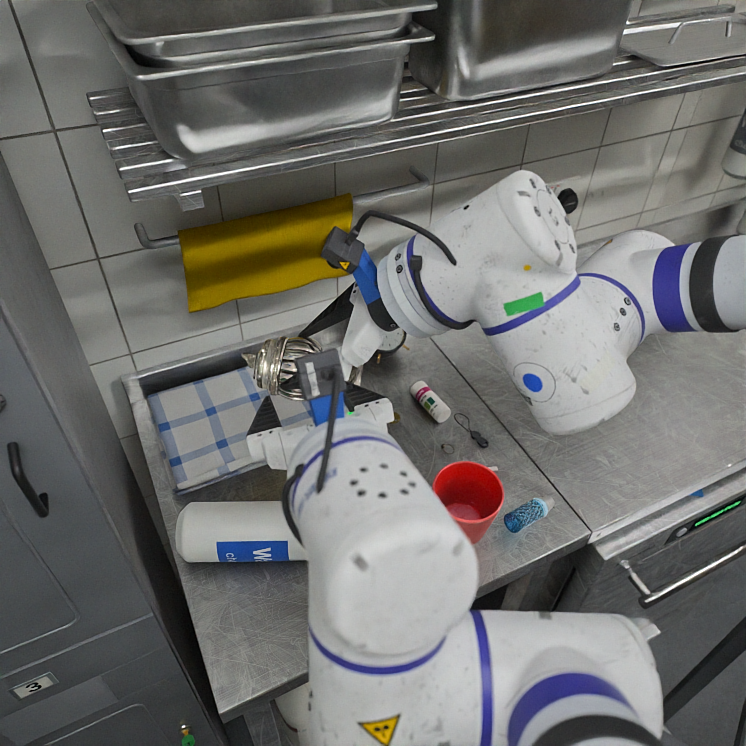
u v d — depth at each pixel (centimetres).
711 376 124.0
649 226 153.1
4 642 73.8
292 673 81.7
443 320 58.5
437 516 38.0
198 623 86.1
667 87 85.3
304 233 100.9
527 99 82.2
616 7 79.7
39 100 79.1
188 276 96.1
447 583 38.0
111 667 88.2
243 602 88.4
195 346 115.4
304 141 71.9
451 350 127.7
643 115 129.0
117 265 98.2
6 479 58.3
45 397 55.6
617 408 55.9
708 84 88.3
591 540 100.3
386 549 35.8
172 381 115.8
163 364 114.1
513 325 55.1
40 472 59.6
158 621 87.7
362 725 41.7
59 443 58.4
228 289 101.1
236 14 78.8
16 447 55.7
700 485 107.7
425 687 42.0
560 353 54.7
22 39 74.3
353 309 68.3
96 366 108.5
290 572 91.8
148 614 84.4
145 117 70.2
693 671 121.4
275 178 100.7
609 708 37.0
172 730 111.2
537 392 57.2
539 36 77.2
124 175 65.3
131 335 107.7
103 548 70.9
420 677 41.4
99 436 86.6
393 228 118.5
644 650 43.9
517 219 51.2
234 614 87.1
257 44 60.2
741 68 91.3
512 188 52.0
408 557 36.4
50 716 89.4
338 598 36.2
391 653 38.6
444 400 117.6
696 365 126.3
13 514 61.5
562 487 103.9
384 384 120.2
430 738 42.1
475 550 95.2
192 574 91.2
